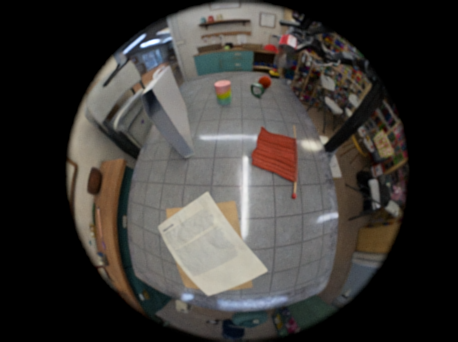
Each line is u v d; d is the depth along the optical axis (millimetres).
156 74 113
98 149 241
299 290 149
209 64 947
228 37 667
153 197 274
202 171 303
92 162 195
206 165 309
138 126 452
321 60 563
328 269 163
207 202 267
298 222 244
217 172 301
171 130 210
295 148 314
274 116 383
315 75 878
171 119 182
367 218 705
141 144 533
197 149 331
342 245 669
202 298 152
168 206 266
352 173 1018
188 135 315
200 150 329
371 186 499
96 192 178
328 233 218
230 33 582
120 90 198
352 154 1144
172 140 235
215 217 253
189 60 1022
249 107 404
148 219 247
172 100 212
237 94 450
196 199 270
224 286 175
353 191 917
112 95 157
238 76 569
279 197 272
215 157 318
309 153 319
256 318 253
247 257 213
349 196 900
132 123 386
